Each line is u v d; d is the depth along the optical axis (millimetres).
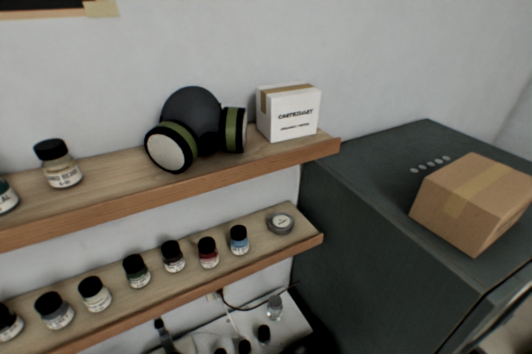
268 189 736
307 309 976
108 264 610
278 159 474
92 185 409
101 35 400
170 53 455
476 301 410
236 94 549
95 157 471
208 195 650
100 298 508
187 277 586
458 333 454
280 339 882
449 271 435
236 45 499
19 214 358
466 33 789
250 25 492
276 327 912
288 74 582
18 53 368
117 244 600
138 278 545
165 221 630
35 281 554
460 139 781
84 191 398
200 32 460
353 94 702
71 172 395
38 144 375
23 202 377
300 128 529
